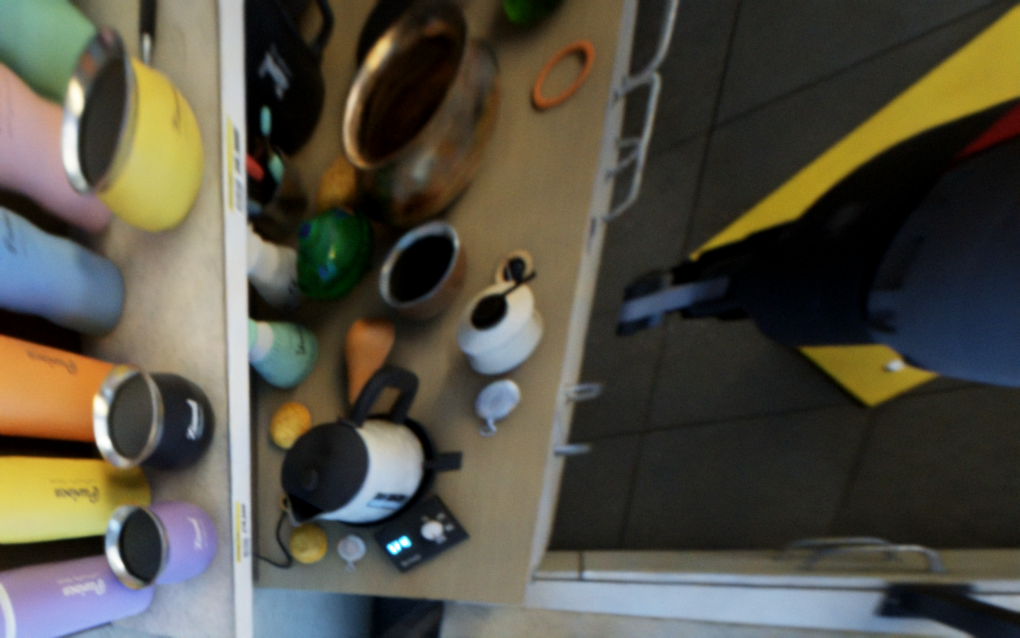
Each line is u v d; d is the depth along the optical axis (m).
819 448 0.854
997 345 0.128
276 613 0.992
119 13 0.369
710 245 0.880
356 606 1.389
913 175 0.148
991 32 0.660
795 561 0.760
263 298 0.692
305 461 0.544
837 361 0.813
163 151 0.311
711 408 0.935
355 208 0.615
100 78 0.307
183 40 0.335
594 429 1.067
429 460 0.609
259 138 0.684
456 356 0.573
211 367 0.388
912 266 0.139
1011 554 0.678
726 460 0.937
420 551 0.648
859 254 0.158
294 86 0.563
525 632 0.666
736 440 0.922
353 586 0.750
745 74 0.816
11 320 0.447
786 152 0.806
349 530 0.731
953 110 0.692
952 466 0.766
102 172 0.353
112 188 0.323
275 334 0.634
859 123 0.752
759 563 0.769
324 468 0.528
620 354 1.008
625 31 0.495
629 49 0.626
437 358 0.588
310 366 0.702
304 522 0.576
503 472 0.567
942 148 0.145
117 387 0.365
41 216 0.455
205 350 0.388
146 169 0.315
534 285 0.506
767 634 0.503
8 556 0.480
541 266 0.498
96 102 0.320
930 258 0.134
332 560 0.766
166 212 0.349
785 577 0.666
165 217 0.354
